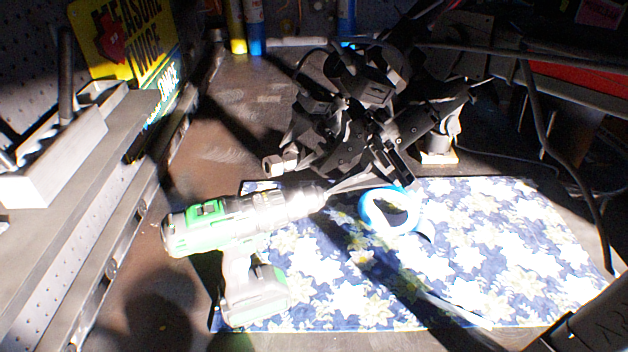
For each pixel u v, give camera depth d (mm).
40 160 403
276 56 1457
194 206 452
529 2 2918
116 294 619
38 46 520
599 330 321
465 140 956
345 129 461
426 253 665
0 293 319
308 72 1325
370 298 597
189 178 863
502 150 917
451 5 607
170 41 1006
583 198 1156
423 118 412
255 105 1138
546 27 291
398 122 416
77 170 461
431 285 613
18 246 362
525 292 596
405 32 427
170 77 1002
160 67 938
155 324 575
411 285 614
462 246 676
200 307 597
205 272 651
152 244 706
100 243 643
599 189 1130
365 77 361
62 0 572
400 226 682
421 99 418
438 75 378
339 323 565
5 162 383
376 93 378
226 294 530
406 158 901
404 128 416
